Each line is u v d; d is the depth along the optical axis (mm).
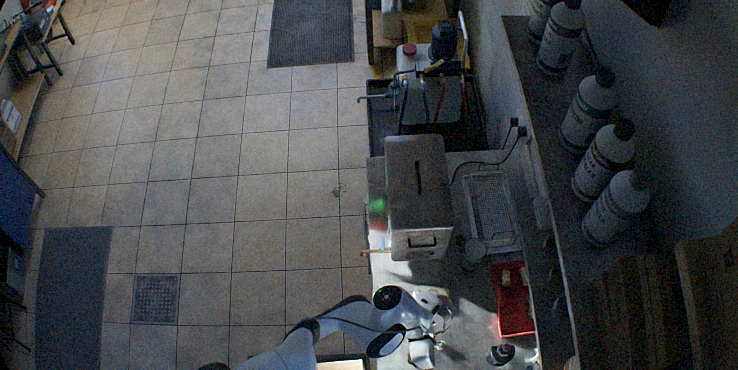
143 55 3510
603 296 898
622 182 861
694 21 755
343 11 3629
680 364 847
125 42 3597
